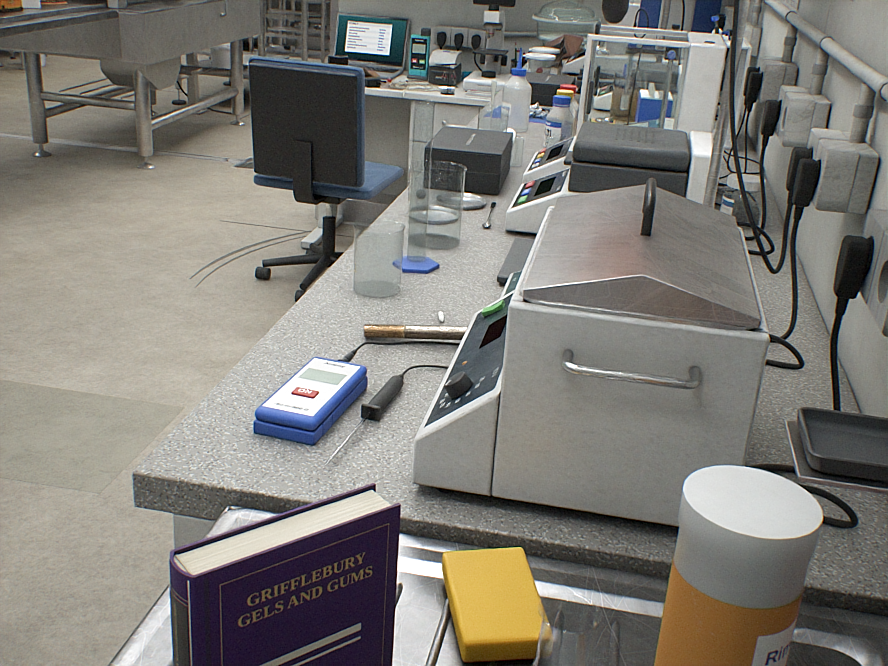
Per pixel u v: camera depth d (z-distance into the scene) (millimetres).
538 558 881
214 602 595
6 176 5225
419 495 947
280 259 4030
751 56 2937
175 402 3043
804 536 492
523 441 900
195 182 5352
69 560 2305
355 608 671
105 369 3221
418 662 763
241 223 4735
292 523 640
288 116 3576
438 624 803
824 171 1268
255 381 1148
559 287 847
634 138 1701
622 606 837
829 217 1513
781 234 1833
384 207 4780
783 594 505
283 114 3578
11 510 2474
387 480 968
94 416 2932
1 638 2058
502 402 890
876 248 955
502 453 909
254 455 996
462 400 932
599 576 865
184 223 4682
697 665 527
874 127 1310
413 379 1178
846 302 1001
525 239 1657
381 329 1269
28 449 2741
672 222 1003
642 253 882
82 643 2057
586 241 952
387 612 692
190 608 589
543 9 4357
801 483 1012
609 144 1650
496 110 2797
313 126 3566
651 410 864
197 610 589
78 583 2232
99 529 2422
